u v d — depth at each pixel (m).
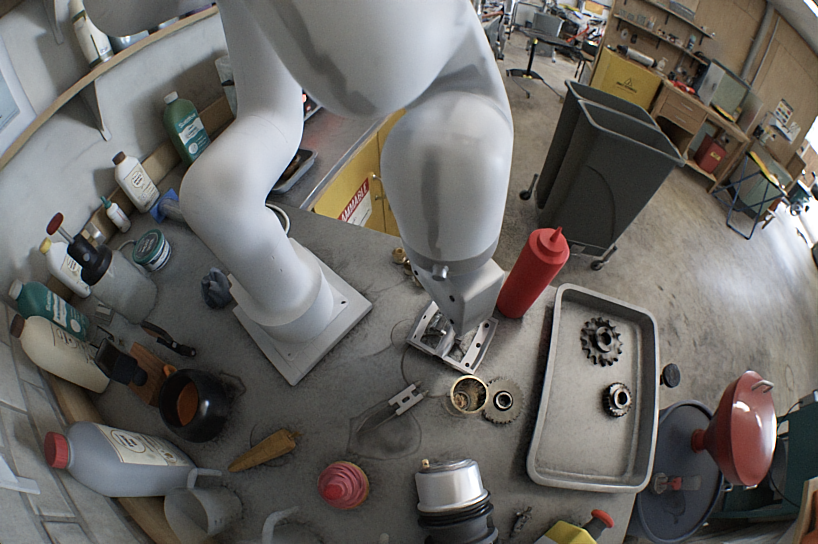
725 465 0.242
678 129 2.123
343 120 0.779
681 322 1.324
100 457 0.140
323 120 0.784
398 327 0.434
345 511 0.284
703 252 1.654
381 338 0.424
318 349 0.395
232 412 0.348
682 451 0.400
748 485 0.178
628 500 0.262
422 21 0.083
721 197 2.166
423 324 0.428
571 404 0.357
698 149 2.067
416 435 0.347
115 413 0.308
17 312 0.257
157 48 0.467
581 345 0.408
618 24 1.770
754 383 0.290
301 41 0.081
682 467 0.377
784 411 0.767
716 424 0.308
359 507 0.289
